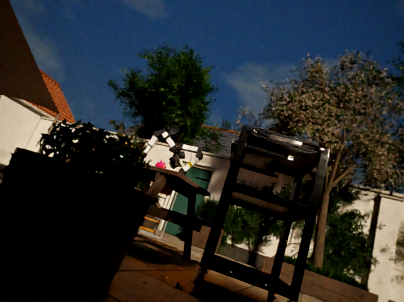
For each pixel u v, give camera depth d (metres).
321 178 1.725
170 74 7.608
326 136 5.116
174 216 2.846
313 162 2.044
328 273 4.130
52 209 0.938
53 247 0.931
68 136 1.069
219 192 7.184
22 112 9.862
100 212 0.997
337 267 5.658
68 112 12.674
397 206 5.715
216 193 7.201
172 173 2.463
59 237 0.937
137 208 1.124
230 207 6.825
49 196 0.944
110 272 1.094
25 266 0.910
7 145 9.623
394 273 5.434
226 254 6.568
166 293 1.387
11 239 0.924
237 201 2.378
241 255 6.452
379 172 6.055
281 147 1.804
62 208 0.945
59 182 0.955
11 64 5.201
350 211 6.064
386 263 5.434
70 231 0.949
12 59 4.950
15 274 0.906
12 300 0.757
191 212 3.045
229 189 1.748
